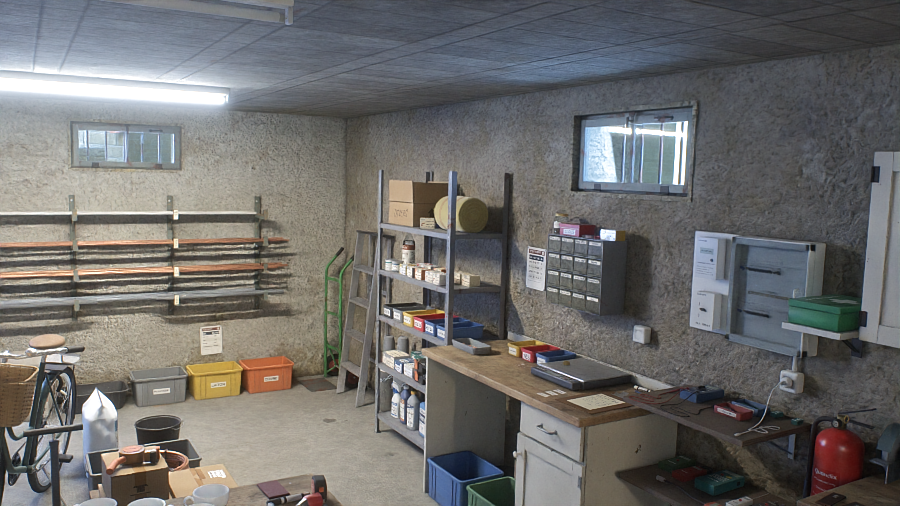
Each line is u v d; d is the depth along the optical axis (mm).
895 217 2231
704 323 3083
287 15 1978
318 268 6540
